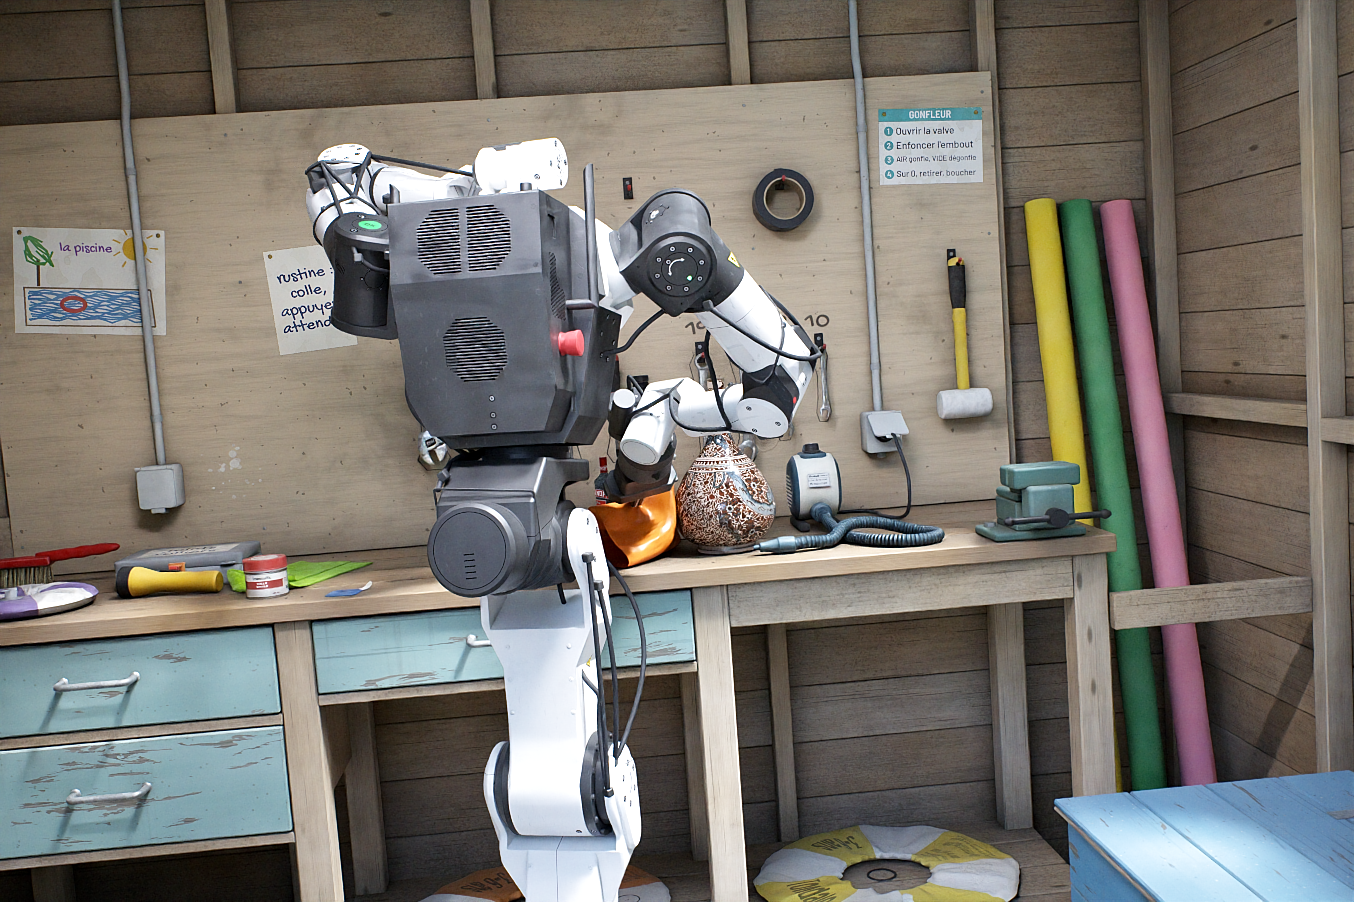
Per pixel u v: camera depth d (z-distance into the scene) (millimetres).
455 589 1595
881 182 2672
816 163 2658
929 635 2826
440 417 1670
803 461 2489
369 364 2618
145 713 2121
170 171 2557
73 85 2591
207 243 2574
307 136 2573
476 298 1621
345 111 2575
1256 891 1660
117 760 2123
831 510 2459
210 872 2740
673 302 1707
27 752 2110
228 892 2747
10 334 2557
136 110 2605
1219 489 2654
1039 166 2762
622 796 1813
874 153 2666
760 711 2809
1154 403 2649
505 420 1652
